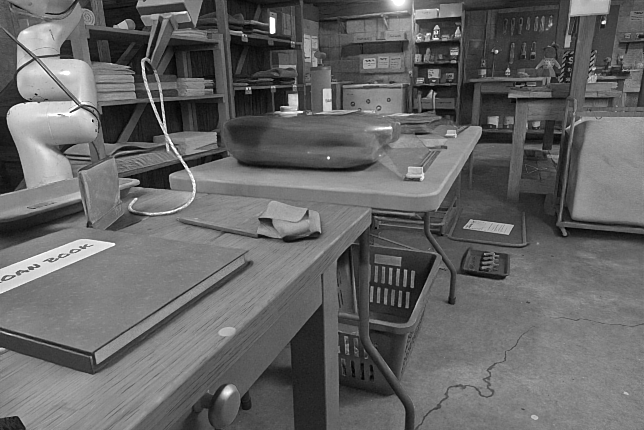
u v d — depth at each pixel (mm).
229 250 453
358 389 1419
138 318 326
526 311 1863
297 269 443
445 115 6484
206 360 305
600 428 1241
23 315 334
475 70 6784
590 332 1701
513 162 3415
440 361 1549
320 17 7450
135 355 309
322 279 607
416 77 7053
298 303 540
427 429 1251
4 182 2631
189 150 2840
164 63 3022
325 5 7279
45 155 983
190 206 677
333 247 516
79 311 338
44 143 985
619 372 1471
